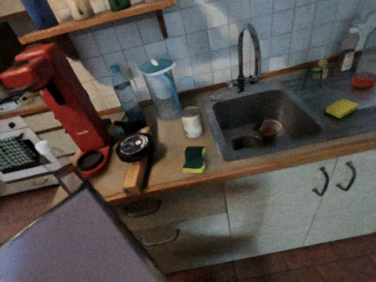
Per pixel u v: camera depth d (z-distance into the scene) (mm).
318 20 943
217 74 1055
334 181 773
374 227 1088
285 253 1232
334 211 925
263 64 1048
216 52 984
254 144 919
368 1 916
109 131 987
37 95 1590
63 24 722
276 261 1210
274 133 929
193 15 876
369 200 895
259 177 707
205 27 910
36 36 679
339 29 979
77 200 487
